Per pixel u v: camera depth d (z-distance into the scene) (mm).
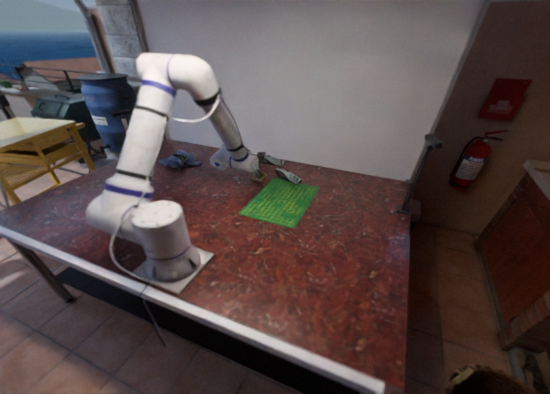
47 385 1363
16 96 3997
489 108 1801
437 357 1504
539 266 1450
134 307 1500
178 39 1683
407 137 1501
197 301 909
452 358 1501
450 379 1118
